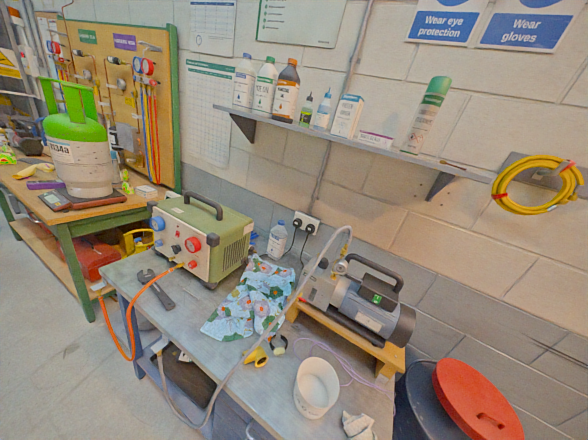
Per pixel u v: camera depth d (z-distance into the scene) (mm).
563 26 546
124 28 1240
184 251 824
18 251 1744
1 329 1234
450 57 668
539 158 614
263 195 1209
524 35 581
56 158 1003
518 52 599
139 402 1093
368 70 784
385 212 910
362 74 798
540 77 593
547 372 799
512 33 590
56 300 1459
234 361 621
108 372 1173
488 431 608
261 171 1164
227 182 1316
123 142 1476
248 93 916
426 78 712
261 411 531
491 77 639
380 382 663
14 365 1106
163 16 1167
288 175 1088
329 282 642
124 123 1489
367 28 748
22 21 1962
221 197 1384
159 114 1321
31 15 1870
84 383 1108
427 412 738
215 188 1386
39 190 1177
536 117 619
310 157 1000
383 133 823
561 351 759
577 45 548
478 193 738
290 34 873
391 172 851
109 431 979
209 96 1173
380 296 592
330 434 522
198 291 816
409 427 734
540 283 729
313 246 1146
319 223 1055
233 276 934
